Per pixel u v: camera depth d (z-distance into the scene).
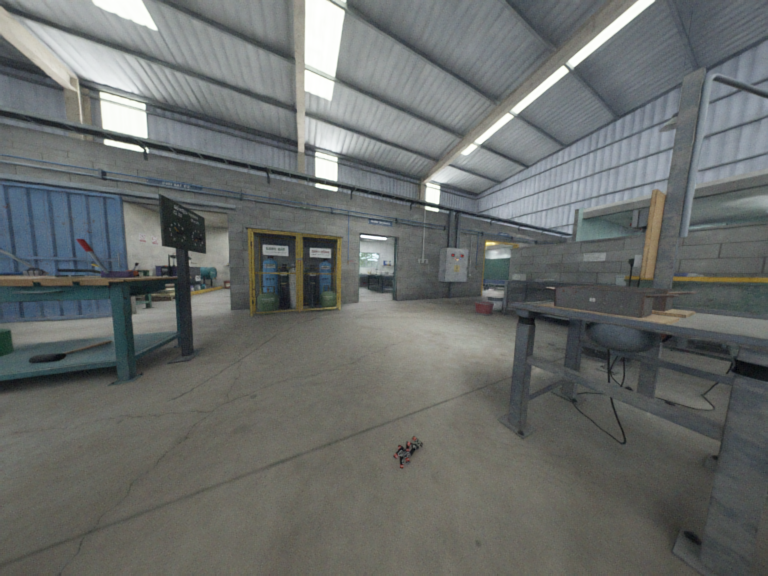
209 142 6.291
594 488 0.580
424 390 1.052
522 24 4.049
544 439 0.750
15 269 2.159
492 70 5.001
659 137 5.747
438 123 6.598
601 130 6.856
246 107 5.868
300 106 5.389
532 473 0.621
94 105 5.232
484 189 11.167
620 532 0.481
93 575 0.400
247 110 5.966
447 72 4.928
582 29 4.134
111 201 2.427
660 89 5.587
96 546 0.441
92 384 1.055
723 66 4.881
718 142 4.931
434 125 6.546
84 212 2.332
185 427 0.778
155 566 0.413
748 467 0.381
